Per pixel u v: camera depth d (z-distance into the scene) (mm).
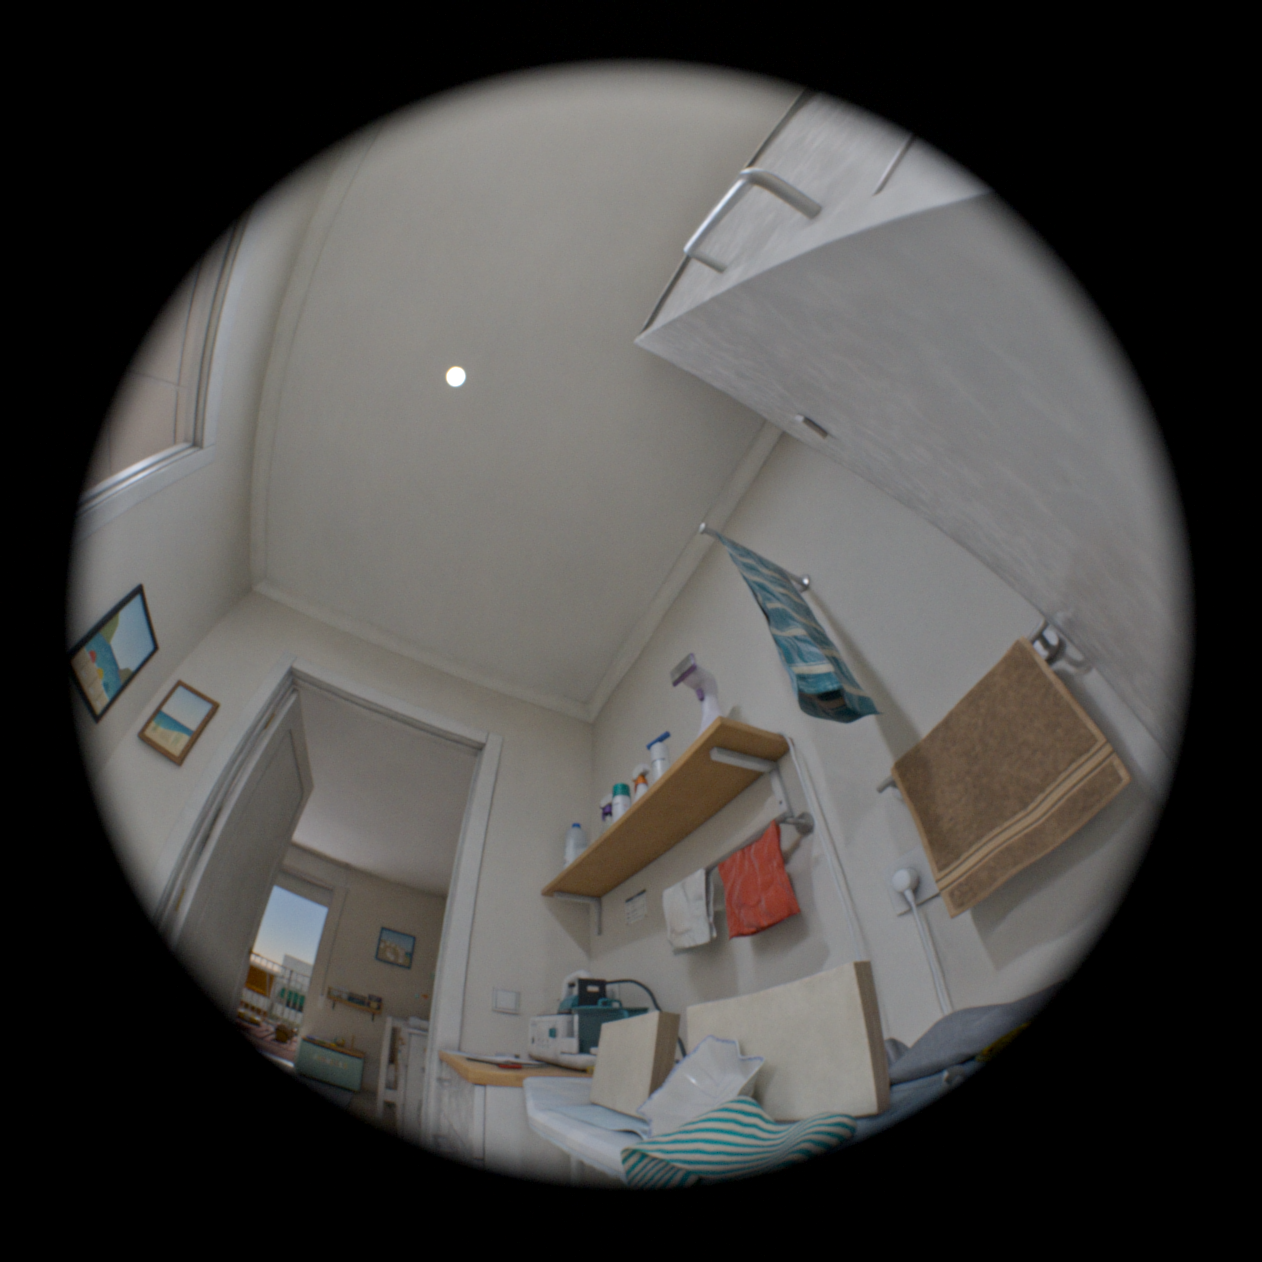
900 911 445
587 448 1413
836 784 685
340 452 1320
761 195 331
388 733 2238
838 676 617
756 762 821
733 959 687
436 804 2697
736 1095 141
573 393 1296
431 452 1371
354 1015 2388
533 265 1023
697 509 1564
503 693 1980
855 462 685
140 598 757
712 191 878
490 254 983
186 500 892
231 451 1047
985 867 327
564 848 1425
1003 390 92
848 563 865
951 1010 288
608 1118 200
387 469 1387
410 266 963
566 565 1677
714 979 698
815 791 724
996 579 507
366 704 1548
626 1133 157
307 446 1282
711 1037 223
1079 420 66
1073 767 275
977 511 281
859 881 544
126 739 742
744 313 219
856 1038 144
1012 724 369
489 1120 364
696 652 1393
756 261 151
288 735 1464
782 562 1113
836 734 734
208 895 770
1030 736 341
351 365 1136
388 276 969
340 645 1665
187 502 901
